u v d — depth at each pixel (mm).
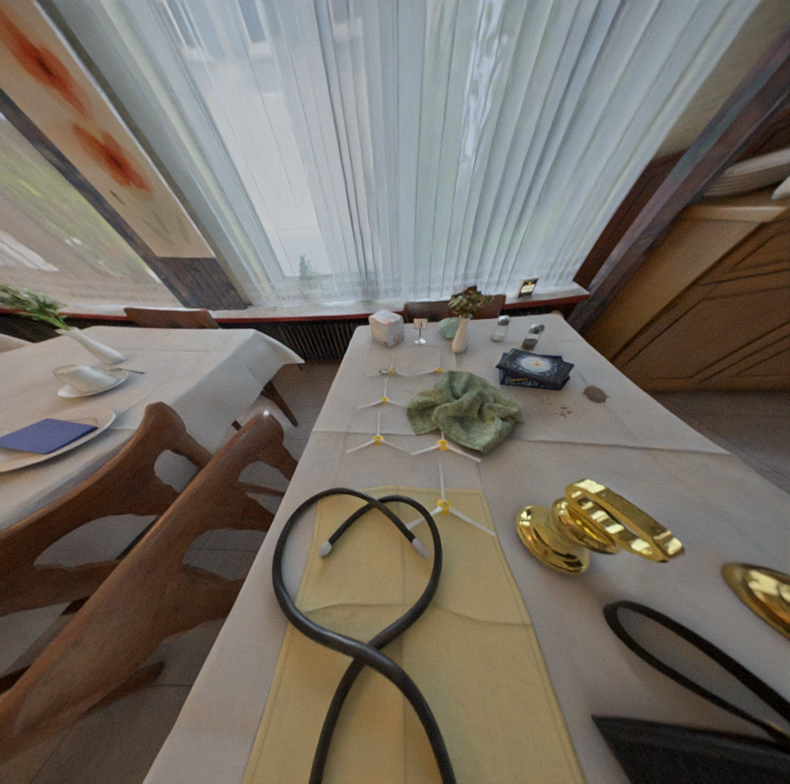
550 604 329
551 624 318
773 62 900
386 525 410
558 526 303
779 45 880
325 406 655
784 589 328
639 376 1351
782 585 331
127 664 356
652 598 334
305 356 1914
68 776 820
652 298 1137
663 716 285
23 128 1206
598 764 269
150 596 389
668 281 1093
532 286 1286
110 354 932
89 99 1050
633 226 1112
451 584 347
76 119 1096
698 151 986
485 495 429
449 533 391
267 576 383
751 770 258
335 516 432
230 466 520
